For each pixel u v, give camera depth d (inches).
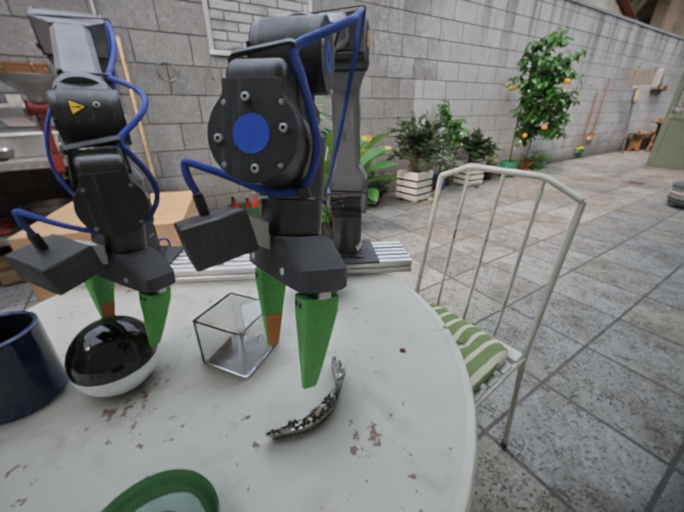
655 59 288.49
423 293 75.74
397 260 26.52
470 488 11.60
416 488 11.66
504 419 44.94
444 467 12.33
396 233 112.28
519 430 43.40
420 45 144.83
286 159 7.22
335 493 11.52
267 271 10.40
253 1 103.47
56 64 13.58
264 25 8.91
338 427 13.91
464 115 177.34
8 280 79.33
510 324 64.63
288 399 15.27
